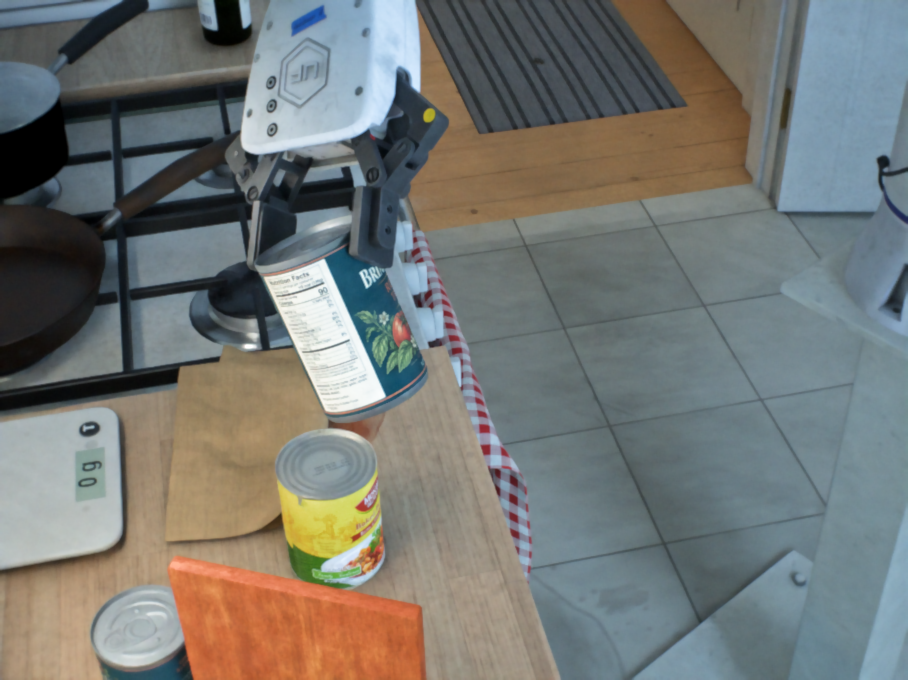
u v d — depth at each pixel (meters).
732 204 3.023
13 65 1.507
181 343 1.324
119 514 1.062
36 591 1.026
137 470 1.126
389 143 0.754
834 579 1.674
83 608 1.011
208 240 1.463
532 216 3.008
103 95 1.672
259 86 0.773
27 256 1.367
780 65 2.860
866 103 2.811
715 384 2.546
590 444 2.428
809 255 2.863
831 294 1.402
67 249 1.364
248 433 1.144
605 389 2.544
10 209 1.368
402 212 1.735
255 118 0.769
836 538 1.636
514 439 2.444
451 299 2.777
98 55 1.723
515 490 1.434
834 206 2.967
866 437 1.520
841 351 2.612
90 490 1.083
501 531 1.061
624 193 3.071
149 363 1.301
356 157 0.735
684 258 2.867
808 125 2.840
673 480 2.351
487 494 1.093
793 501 2.303
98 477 1.095
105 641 0.863
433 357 1.231
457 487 1.100
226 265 1.425
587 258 2.877
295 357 1.234
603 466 2.383
